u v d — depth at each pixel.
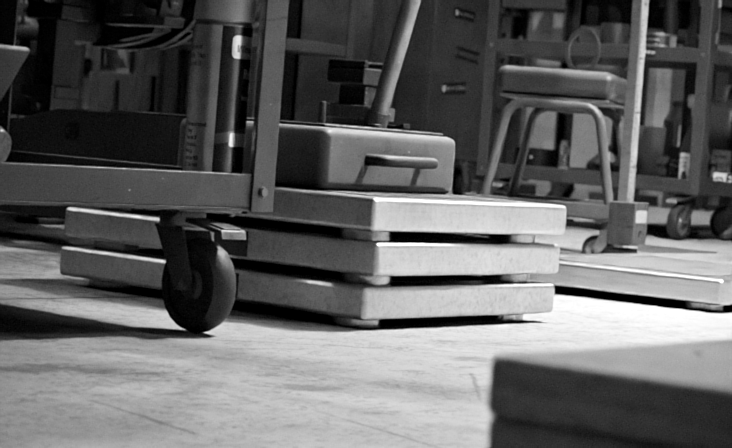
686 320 2.844
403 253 2.367
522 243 2.590
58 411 1.511
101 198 1.999
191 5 4.293
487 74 6.012
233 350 2.024
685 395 0.697
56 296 2.454
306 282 2.379
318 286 2.367
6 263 2.908
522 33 9.650
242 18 2.170
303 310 2.383
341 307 2.346
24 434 1.388
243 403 1.642
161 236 2.179
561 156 5.926
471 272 2.485
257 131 2.170
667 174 6.312
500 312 2.546
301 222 2.392
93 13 4.347
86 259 2.598
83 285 2.644
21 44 8.343
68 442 1.372
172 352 1.963
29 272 2.782
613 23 5.796
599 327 2.623
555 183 6.465
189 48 7.632
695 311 3.028
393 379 1.887
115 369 1.793
